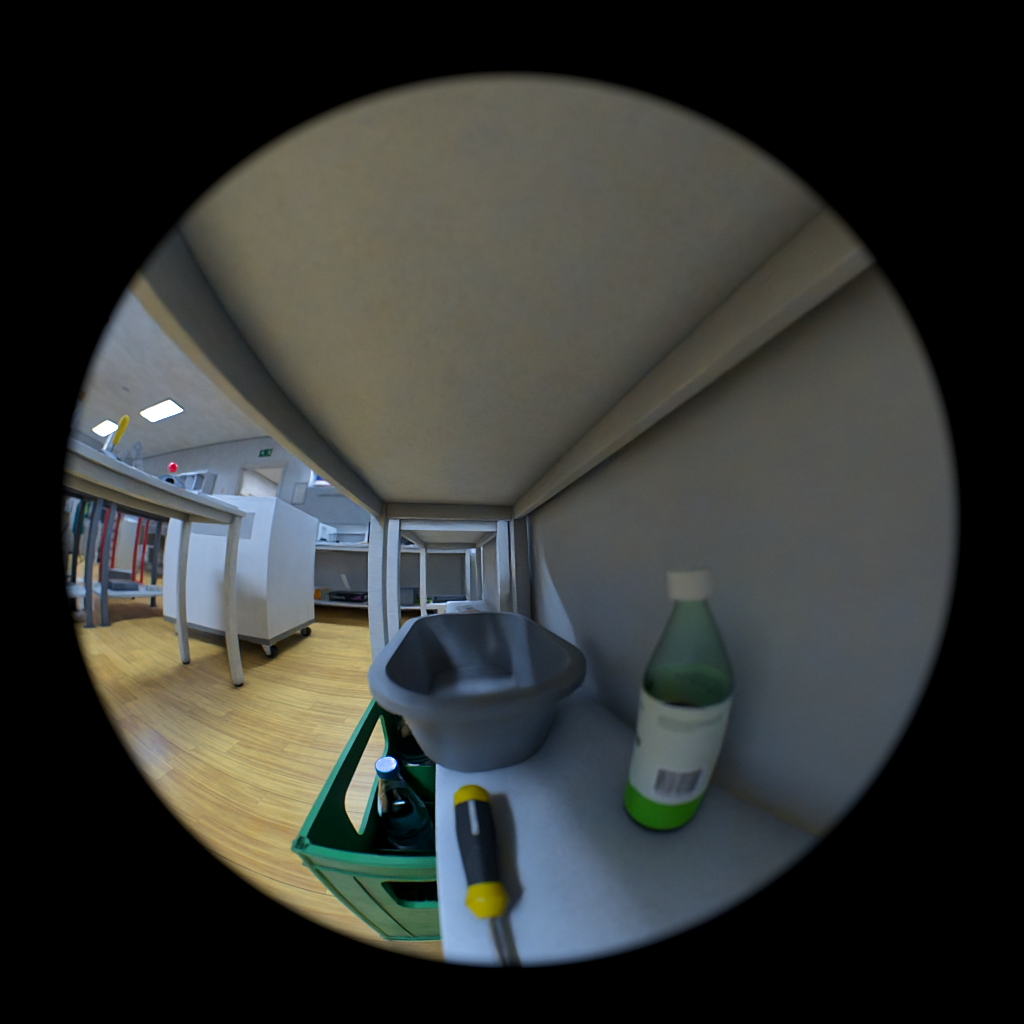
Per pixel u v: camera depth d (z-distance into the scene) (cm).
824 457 5.6
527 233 6.1
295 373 12.2
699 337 10.0
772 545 9.6
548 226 5.6
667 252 5.6
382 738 43.0
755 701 7.8
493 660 41.5
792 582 7.8
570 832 6.6
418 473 37.4
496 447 30.5
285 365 11.0
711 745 6.0
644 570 22.8
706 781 5.2
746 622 10.8
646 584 22.3
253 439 216.8
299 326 8.4
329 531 201.0
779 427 8.5
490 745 14.2
